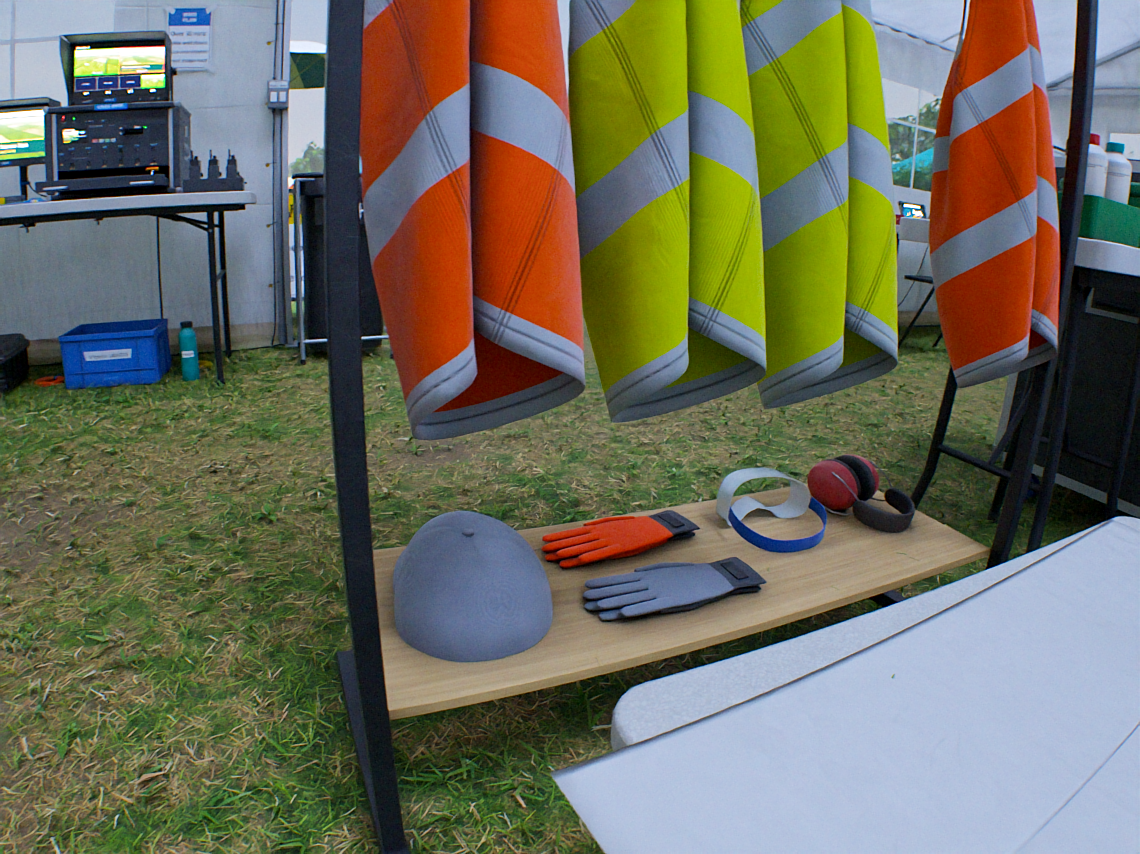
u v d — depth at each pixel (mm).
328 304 484
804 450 2094
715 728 315
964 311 863
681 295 573
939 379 3216
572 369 548
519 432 2108
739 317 598
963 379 893
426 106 473
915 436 2239
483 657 723
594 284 626
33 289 2686
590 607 824
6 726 772
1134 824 232
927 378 3218
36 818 643
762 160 663
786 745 303
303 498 1597
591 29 567
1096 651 361
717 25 548
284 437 1999
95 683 880
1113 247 861
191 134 2791
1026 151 762
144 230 2833
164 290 2952
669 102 538
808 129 625
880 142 639
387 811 645
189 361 2547
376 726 608
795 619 840
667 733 312
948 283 873
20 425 1969
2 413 2078
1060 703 318
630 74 555
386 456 1893
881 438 2246
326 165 454
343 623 1126
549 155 506
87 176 2526
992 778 272
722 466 1934
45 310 2737
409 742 871
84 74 2235
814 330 658
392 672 694
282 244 3121
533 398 625
